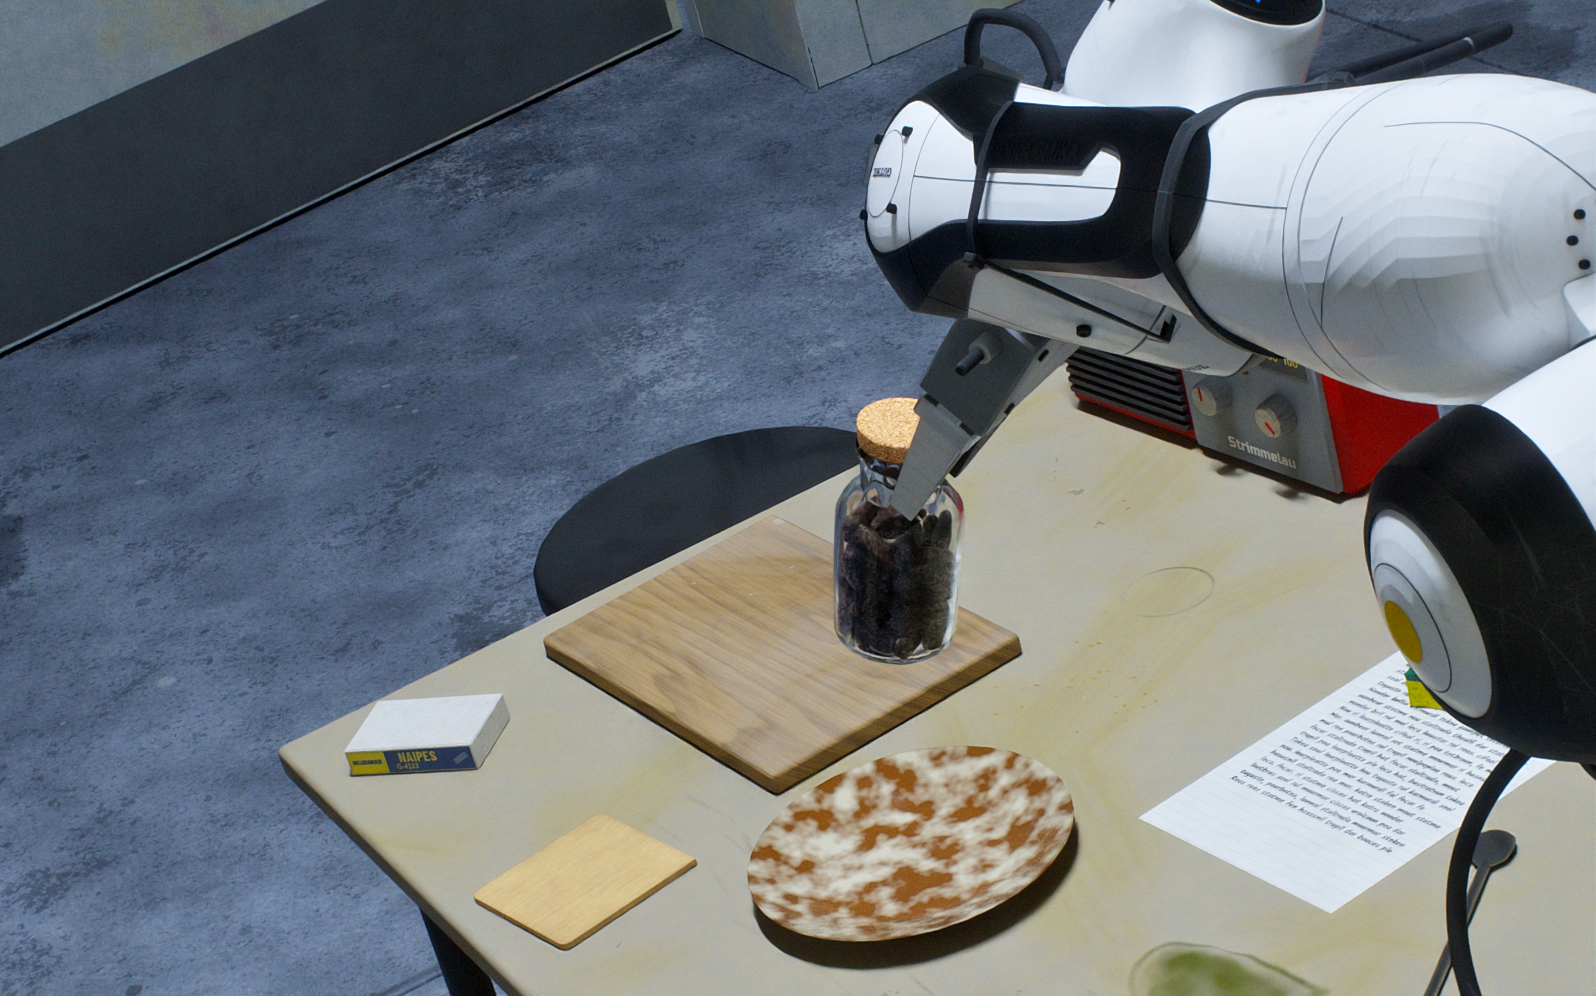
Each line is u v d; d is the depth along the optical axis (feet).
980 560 8.108
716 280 16.158
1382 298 3.756
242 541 14.983
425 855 7.578
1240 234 4.018
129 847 12.950
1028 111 4.405
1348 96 3.998
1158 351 4.721
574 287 16.496
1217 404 8.048
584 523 9.673
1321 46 16.810
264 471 15.552
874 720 7.520
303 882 12.431
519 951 7.162
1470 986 4.013
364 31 18.100
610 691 7.972
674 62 18.834
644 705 7.835
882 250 4.677
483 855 7.519
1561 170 3.606
